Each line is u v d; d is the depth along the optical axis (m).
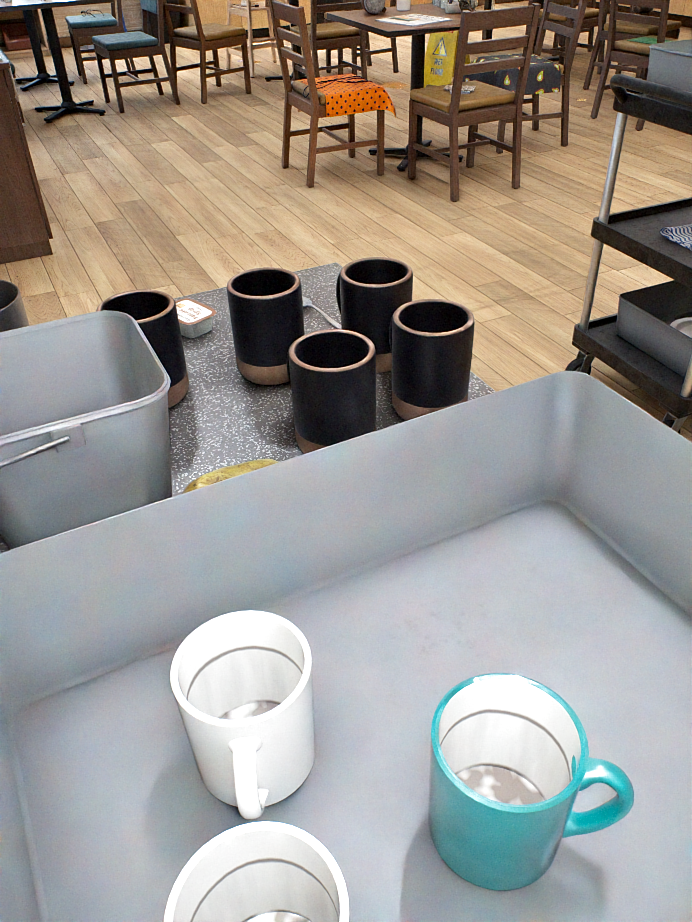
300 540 0.586
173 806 0.474
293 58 3.971
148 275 3.308
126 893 0.434
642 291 2.394
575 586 0.611
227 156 4.696
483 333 2.821
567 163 4.422
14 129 3.179
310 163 4.109
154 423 0.597
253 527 0.558
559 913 0.420
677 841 0.449
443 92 3.919
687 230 2.150
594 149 4.629
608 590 0.607
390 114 5.422
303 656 0.454
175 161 4.639
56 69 5.459
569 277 3.190
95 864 0.447
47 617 0.513
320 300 1.040
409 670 0.550
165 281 3.254
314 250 3.486
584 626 0.579
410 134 4.114
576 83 6.060
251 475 0.534
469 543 0.653
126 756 0.502
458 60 3.563
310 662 0.442
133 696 0.538
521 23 3.591
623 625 0.578
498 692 0.438
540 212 3.803
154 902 0.430
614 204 3.866
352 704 0.529
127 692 0.541
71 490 0.598
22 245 3.441
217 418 0.819
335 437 0.718
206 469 0.748
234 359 0.918
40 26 7.499
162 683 0.547
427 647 0.566
